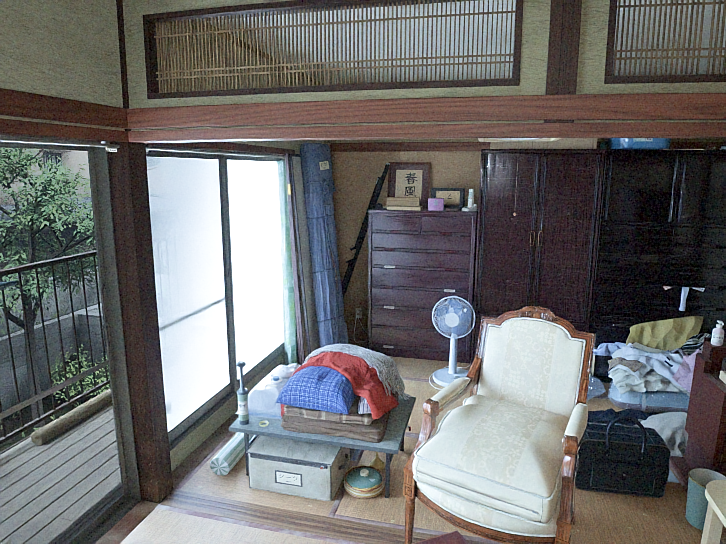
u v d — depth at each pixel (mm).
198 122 2048
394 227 4306
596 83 1701
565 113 1716
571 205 3789
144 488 2496
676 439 2933
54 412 3235
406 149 4561
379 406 2524
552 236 3864
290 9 1924
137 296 2286
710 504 1812
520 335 2361
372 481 2577
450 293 4297
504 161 3846
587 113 1699
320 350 2914
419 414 3451
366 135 1904
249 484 2625
